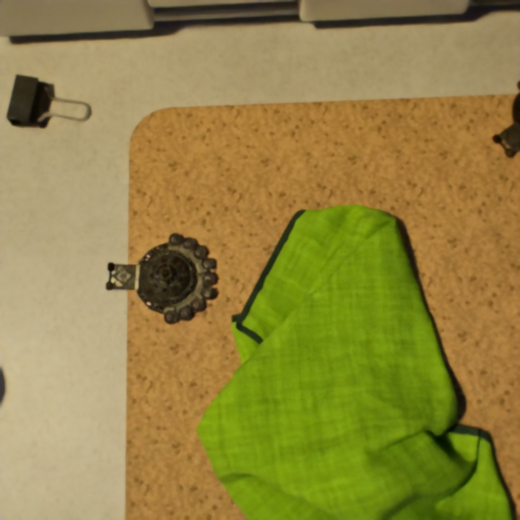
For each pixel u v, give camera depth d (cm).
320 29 44.9
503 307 39.8
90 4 39.9
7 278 41.0
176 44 44.7
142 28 42.8
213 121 42.8
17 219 41.9
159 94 43.9
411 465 34.3
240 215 41.3
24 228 41.7
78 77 44.2
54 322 40.3
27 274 41.0
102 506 37.8
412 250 40.7
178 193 41.7
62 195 42.2
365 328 38.4
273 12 43.9
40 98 43.0
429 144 42.3
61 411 39.0
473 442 36.9
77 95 43.9
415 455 34.8
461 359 39.0
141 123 42.9
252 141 42.5
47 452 38.5
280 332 37.6
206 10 43.7
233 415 35.9
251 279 40.3
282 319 39.5
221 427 36.0
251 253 40.7
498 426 38.1
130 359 39.3
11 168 42.7
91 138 43.2
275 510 35.9
